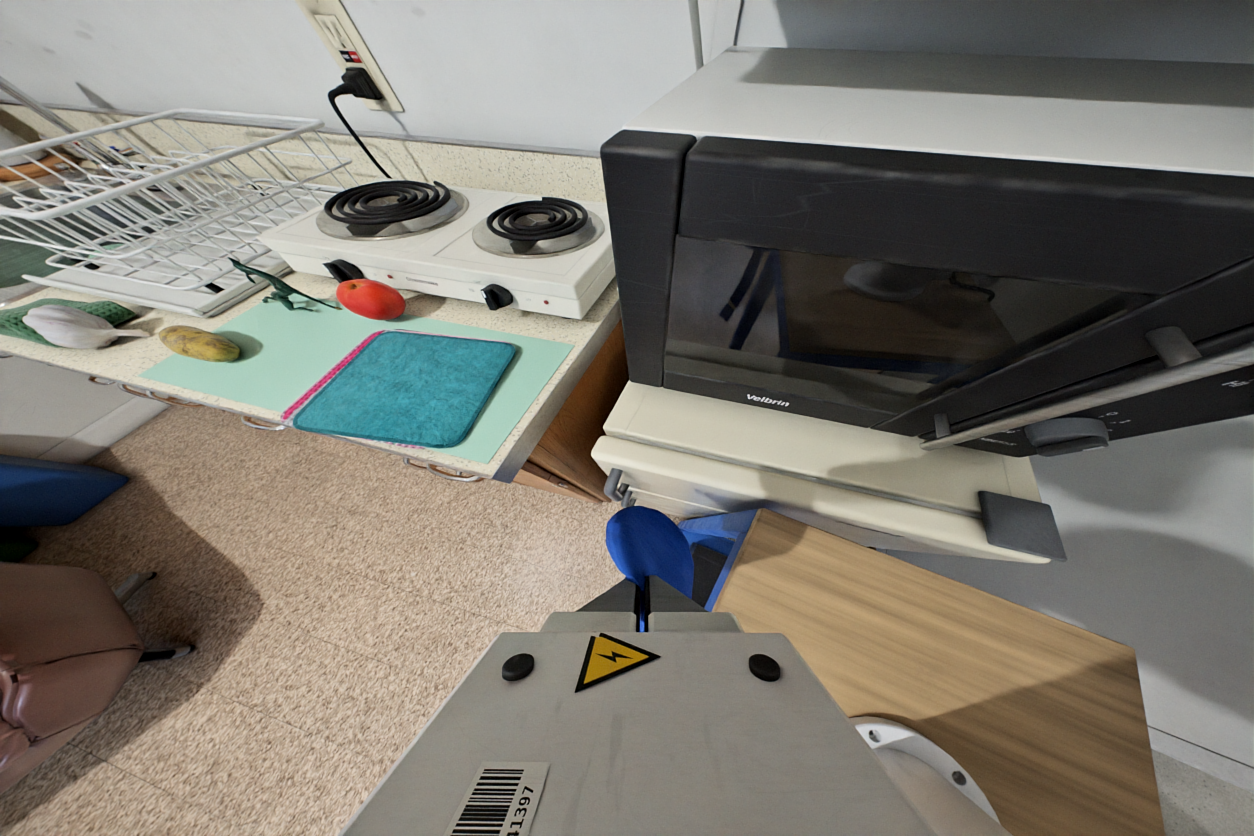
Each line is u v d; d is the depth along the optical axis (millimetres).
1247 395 181
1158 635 426
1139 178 117
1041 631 241
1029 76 204
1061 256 137
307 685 856
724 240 170
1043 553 273
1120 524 499
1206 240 120
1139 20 250
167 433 1305
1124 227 123
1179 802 729
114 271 439
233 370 344
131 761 778
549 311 363
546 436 354
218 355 332
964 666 230
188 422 1334
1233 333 151
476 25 347
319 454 1246
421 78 408
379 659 886
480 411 311
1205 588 405
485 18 340
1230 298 137
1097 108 165
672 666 59
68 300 391
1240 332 150
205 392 327
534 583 989
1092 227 125
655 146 139
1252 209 109
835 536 281
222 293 394
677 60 335
